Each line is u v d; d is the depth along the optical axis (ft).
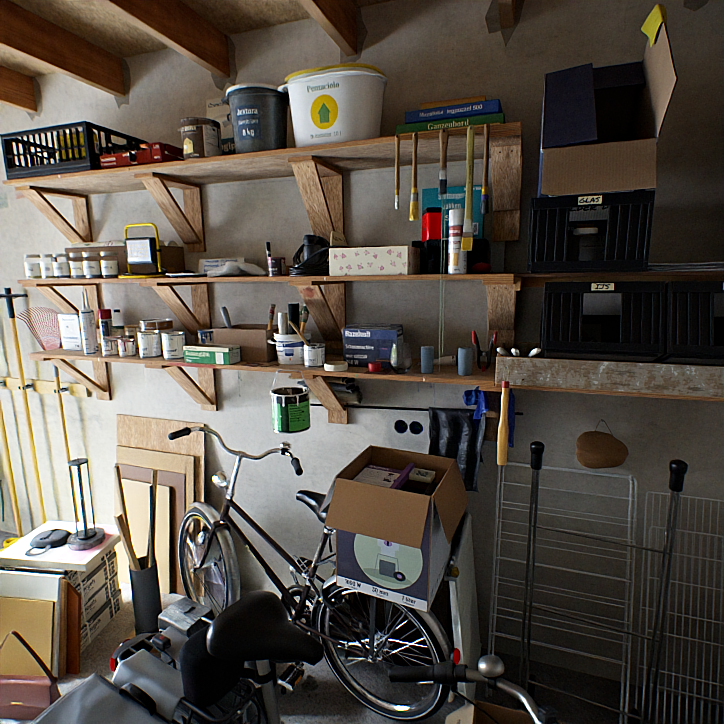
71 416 9.513
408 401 7.028
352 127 5.427
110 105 7.829
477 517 7.001
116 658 4.174
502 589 7.079
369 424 7.314
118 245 7.501
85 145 6.670
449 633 6.812
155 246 6.879
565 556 6.667
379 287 6.854
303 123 5.588
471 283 6.408
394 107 6.322
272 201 7.169
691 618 6.254
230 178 7.070
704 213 5.397
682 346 4.401
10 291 9.154
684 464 4.931
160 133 7.607
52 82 8.140
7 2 5.946
